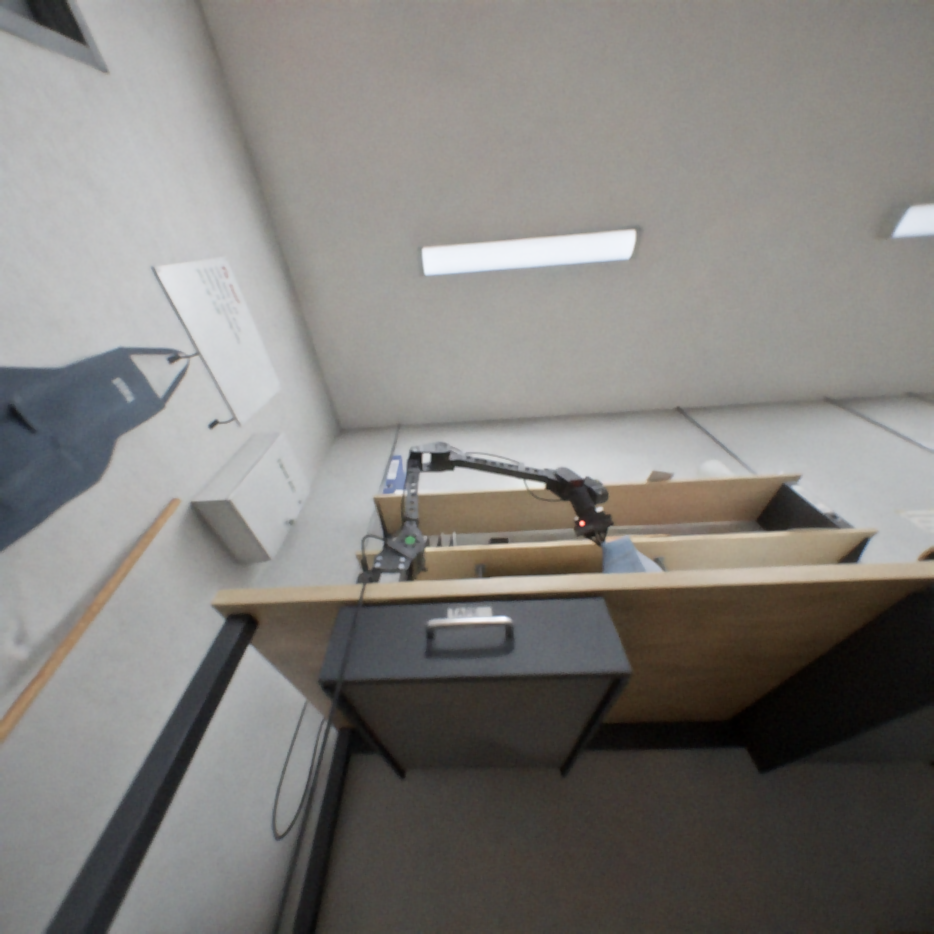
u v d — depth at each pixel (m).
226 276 1.391
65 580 0.799
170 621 1.065
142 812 0.380
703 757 0.923
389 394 2.413
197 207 1.268
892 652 0.559
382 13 1.358
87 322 0.875
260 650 0.667
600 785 0.893
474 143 1.596
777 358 2.247
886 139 1.587
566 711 0.569
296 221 1.784
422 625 0.515
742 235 1.822
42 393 0.745
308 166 1.647
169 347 1.115
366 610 0.542
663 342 2.181
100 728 0.855
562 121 1.550
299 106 1.520
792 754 0.752
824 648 0.660
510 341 2.178
